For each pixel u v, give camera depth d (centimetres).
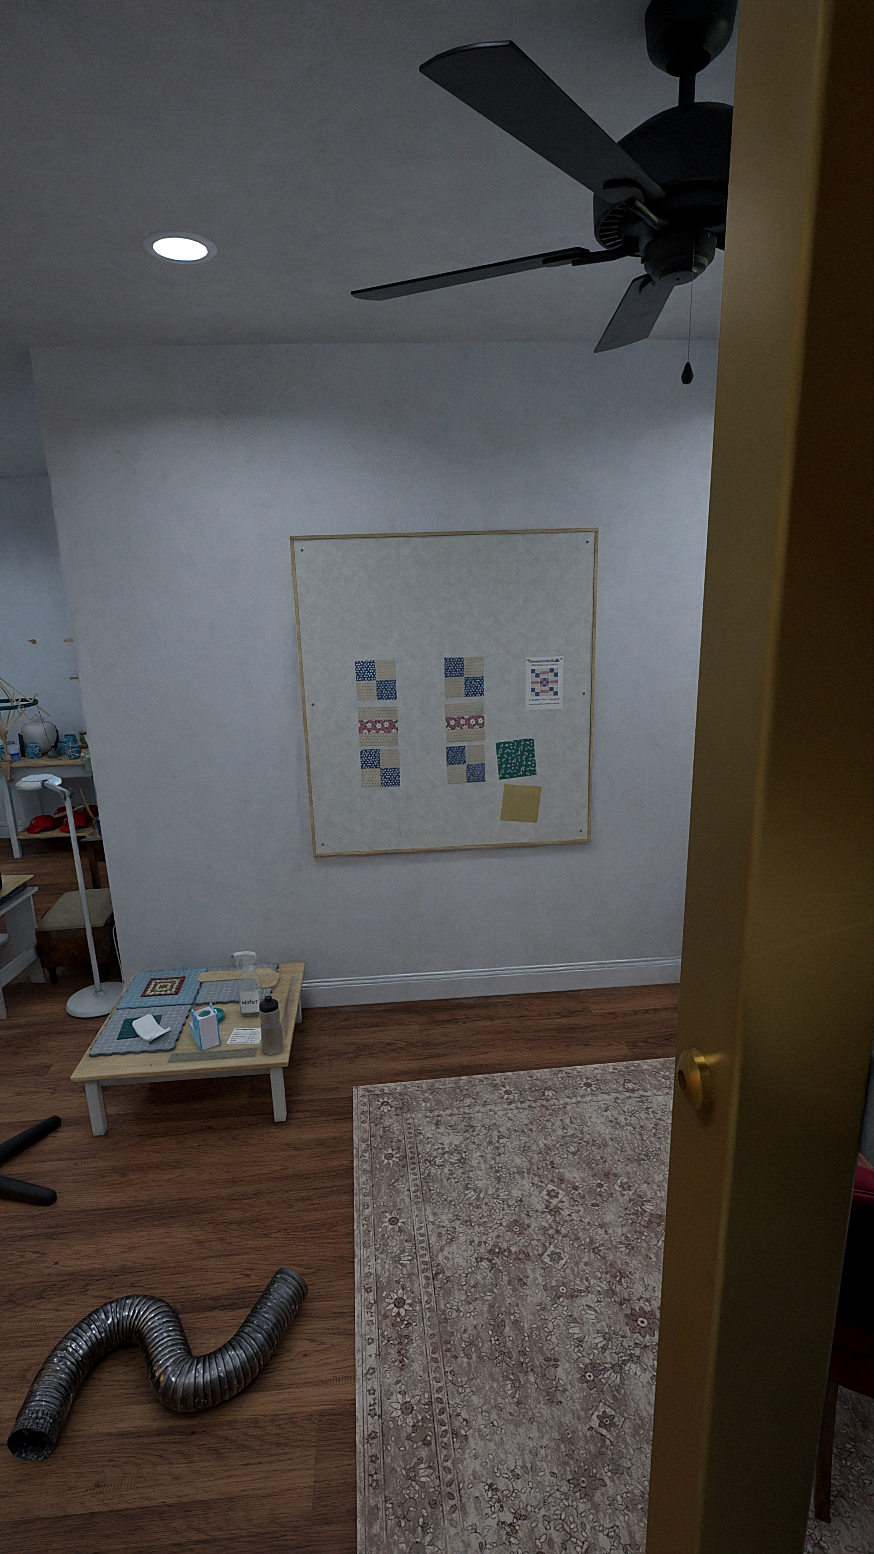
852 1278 133.0
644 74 136.9
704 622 10.4
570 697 316.5
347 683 308.0
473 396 286.2
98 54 127.5
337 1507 155.6
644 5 120.6
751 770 9.3
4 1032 332.5
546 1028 322.4
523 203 181.3
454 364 282.9
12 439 421.8
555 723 318.9
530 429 290.7
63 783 603.6
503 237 198.5
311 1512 154.9
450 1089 284.0
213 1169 248.8
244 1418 173.1
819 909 9.6
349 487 291.0
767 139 8.3
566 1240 216.7
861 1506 152.4
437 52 129.6
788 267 8.0
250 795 318.8
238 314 246.5
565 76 136.7
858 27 7.2
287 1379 181.3
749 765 9.3
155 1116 275.2
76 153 155.4
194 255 202.0
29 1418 164.9
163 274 214.4
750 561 9.1
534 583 303.5
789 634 8.7
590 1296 199.4
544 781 325.0
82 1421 173.5
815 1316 11.4
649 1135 257.0
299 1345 189.5
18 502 549.4
